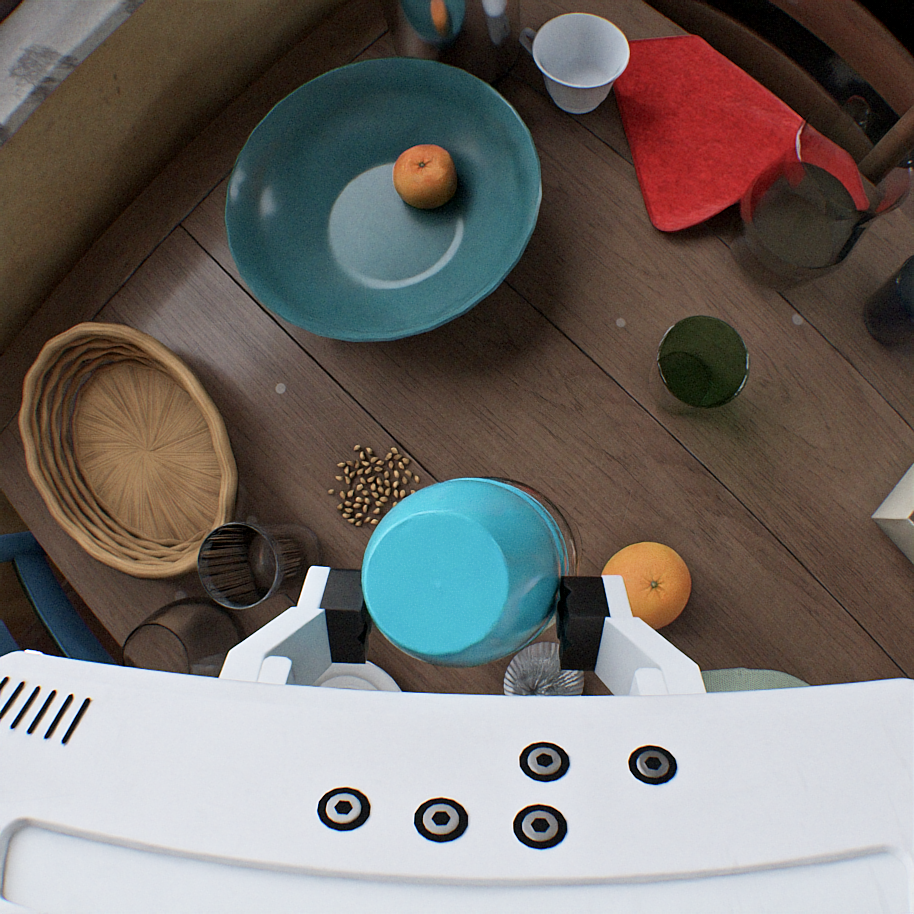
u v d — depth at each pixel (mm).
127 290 691
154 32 594
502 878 91
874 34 534
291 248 646
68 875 86
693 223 625
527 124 668
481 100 602
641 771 107
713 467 623
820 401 619
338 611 155
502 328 652
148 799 98
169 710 115
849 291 625
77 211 706
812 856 90
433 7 527
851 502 608
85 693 116
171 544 653
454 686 626
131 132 681
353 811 99
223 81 729
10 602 1240
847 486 610
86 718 111
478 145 633
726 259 639
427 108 636
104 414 673
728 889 89
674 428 630
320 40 700
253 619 648
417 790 104
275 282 620
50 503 609
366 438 654
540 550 154
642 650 143
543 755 110
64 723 109
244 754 108
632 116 658
